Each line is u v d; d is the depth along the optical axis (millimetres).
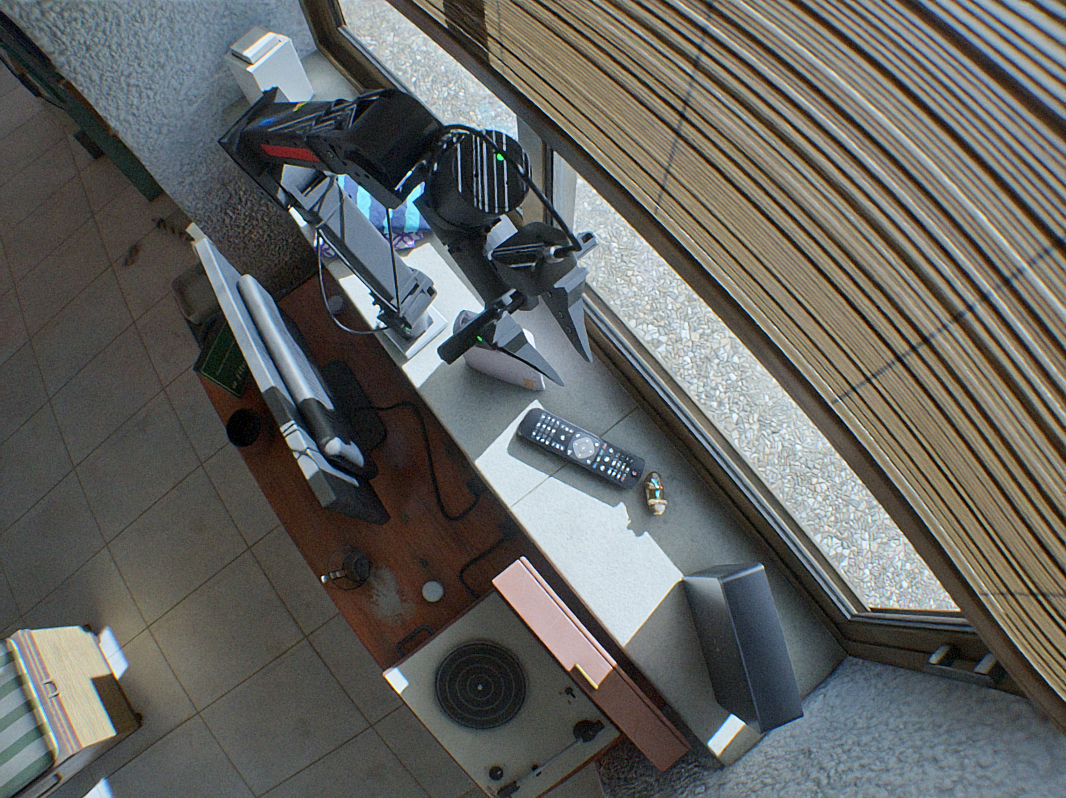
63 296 2042
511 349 497
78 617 1652
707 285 378
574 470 889
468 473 1196
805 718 720
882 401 299
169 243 2093
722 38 234
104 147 1800
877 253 240
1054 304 170
